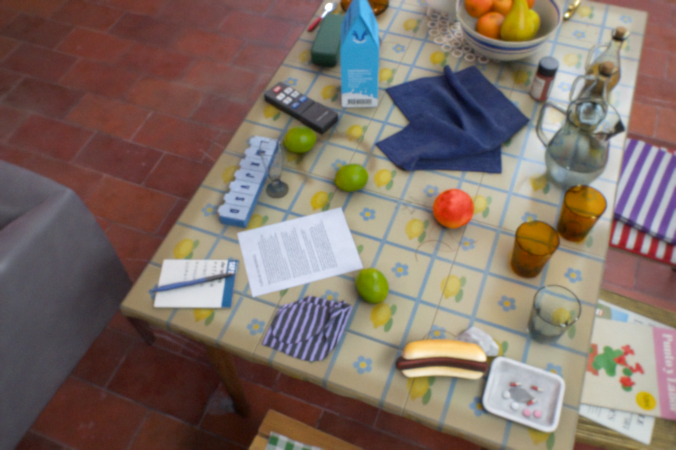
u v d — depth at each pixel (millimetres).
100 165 2333
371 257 1182
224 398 1798
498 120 1365
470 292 1133
